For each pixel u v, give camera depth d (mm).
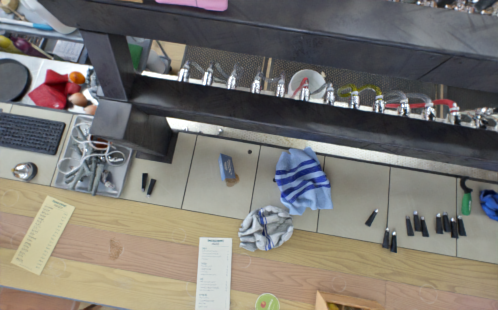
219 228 876
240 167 920
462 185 892
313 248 864
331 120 619
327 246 865
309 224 880
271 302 827
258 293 834
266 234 867
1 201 891
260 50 469
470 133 614
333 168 921
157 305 825
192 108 624
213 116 628
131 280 840
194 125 1190
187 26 433
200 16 405
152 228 874
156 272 846
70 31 1238
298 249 863
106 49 531
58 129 934
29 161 920
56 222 874
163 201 893
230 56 2170
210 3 385
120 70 573
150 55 1765
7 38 1229
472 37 393
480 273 850
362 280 844
